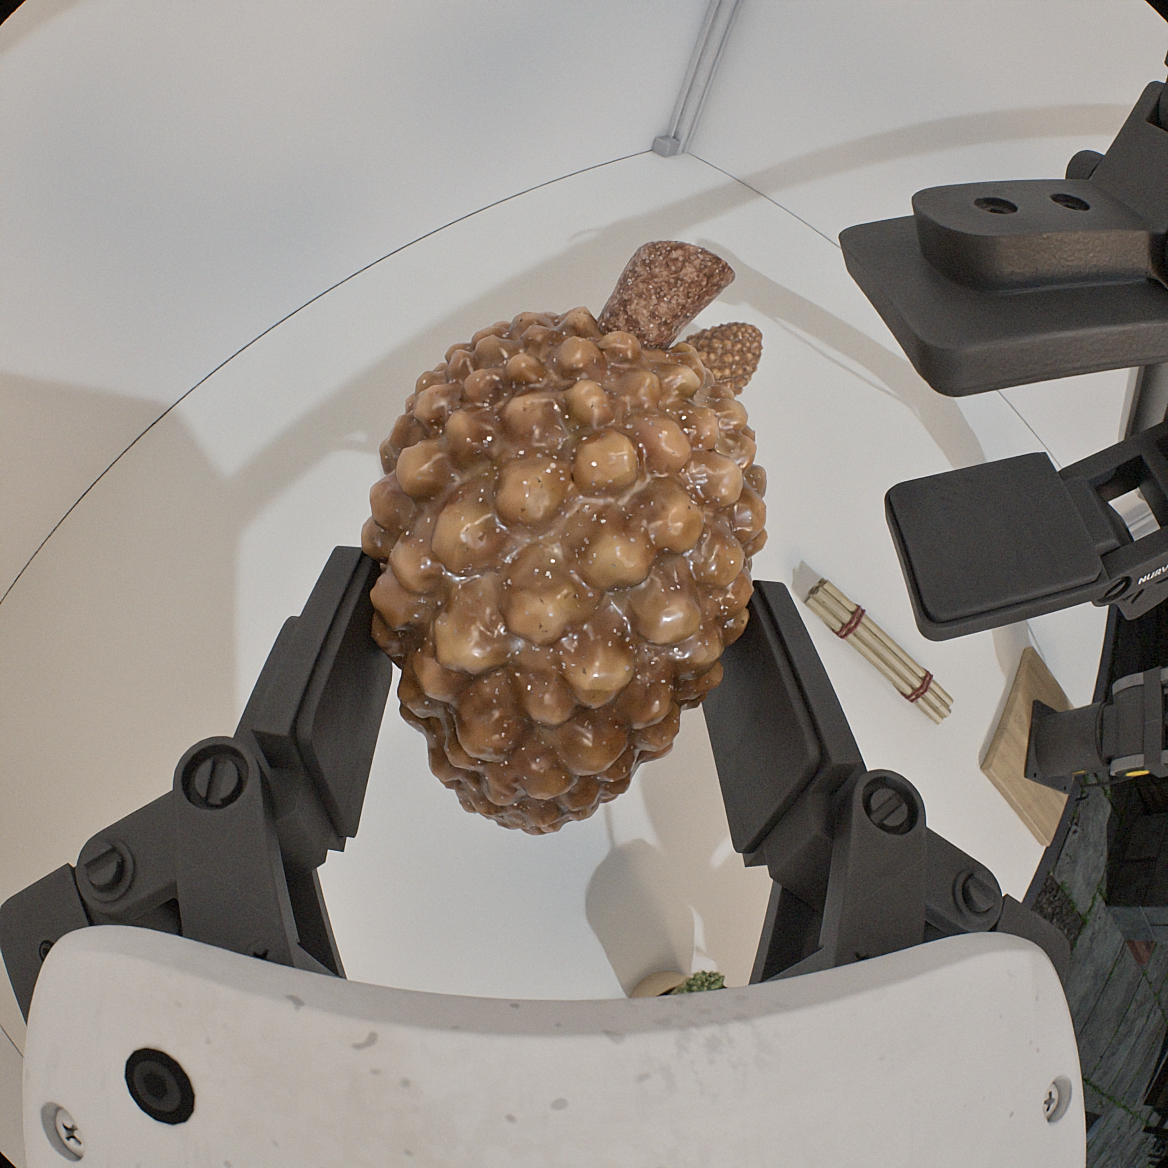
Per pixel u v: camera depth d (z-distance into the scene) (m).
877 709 0.393
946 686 0.412
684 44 0.438
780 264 0.561
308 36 0.192
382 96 0.292
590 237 0.516
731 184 0.620
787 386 0.486
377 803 0.317
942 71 0.298
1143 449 0.065
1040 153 0.293
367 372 0.416
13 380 0.203
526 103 0.405
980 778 0.389
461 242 0.486
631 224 0.537
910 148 0.419
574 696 0.067
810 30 0.358
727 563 0.070
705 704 0.107
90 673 0.296
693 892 0.329
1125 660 1.522
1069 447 0.535
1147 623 1.645
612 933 0.312
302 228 0.355
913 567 0.084
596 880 0.323
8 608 0.288
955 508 0.084
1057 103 0.221
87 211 0.174
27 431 0.241
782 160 0.557
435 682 0.070
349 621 0.073
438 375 0.075
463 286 0.463
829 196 0.558
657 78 0.480
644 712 0.073
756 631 0.086
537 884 0.317
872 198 0.516
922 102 0.354
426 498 0.067
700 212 0.573
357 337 0.426
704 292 0.070
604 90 0.452
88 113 0.114
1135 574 0.063
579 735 0.073
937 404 0.531
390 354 0.425
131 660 0.308
